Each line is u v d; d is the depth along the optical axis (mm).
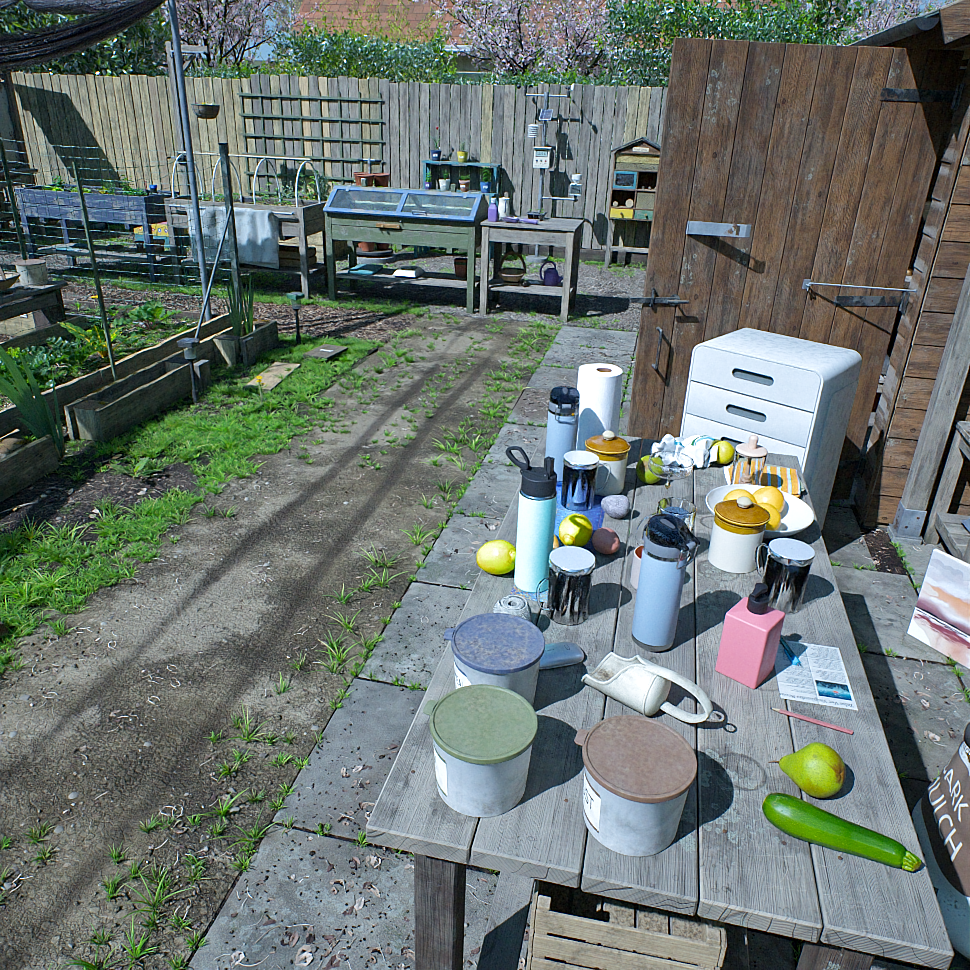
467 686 1209
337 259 9266
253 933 1799
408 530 3504
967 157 3004
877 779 1231
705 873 1069
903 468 3529
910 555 3450
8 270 7977
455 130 9382
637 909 1618
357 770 2241
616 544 1776
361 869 1956
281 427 4533
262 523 3522
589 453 2008
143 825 2051
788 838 1125
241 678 2586
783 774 1234
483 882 1935
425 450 4313
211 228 7235
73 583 3028
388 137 9582
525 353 6049
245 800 2144
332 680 2586
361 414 4764
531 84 9650
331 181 9953
